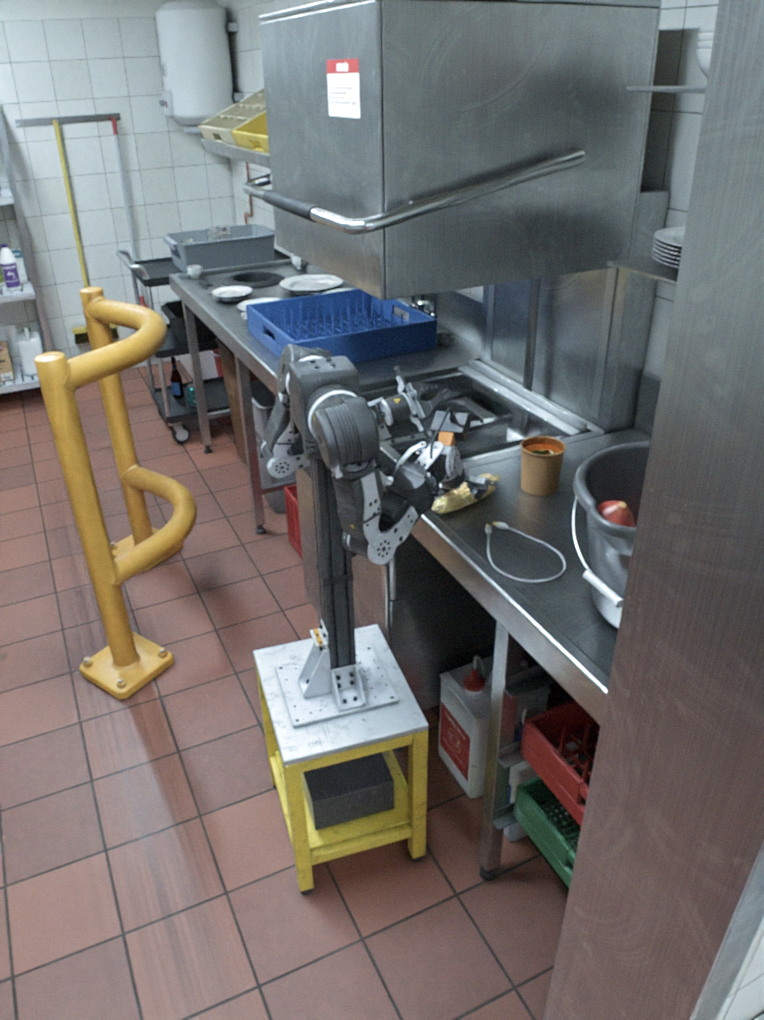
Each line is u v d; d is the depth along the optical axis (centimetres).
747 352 41.4
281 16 162.7
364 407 124.7
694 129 160.8
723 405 43.8
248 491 355.1
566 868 154.4
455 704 197.6
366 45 131.6
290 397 143.9
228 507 342.6
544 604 134.2
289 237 190.0
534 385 220.8
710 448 45.4
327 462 127.3
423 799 176.2
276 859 189.0
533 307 205.5
